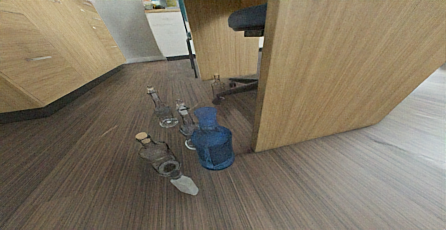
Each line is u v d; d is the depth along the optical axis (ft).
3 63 1.990
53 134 2.101
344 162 1.336
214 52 3.545
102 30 5.374
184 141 1.760
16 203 1.197
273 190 1.148
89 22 4.633
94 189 1.263
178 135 1.875
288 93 0.989
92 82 4.202
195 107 2.575
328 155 1.420
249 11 1.515
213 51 3.522
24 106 2.260
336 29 0.737
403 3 0.727
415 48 0.988
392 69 1.091
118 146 1.760
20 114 2.467
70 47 3.396
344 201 1.041
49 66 2.680
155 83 4.142
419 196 1.037
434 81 2.886
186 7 2.794
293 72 0.868
